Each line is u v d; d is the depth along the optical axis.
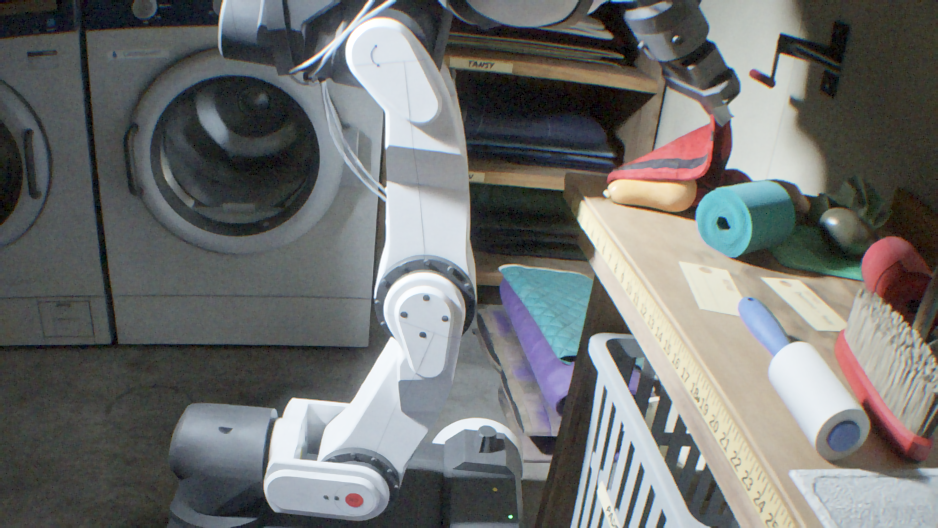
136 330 2.115
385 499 1.313
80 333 2.110
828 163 1.288
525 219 2.456
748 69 1.535
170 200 1.841
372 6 0.873
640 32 0.797
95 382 2.031
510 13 0.619
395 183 1.011
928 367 0.584
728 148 0.952
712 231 0.894
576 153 2.268
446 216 1.034
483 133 2.136
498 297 2.452
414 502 1.481
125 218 1.902
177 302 2.067
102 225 1.972
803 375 0.604
